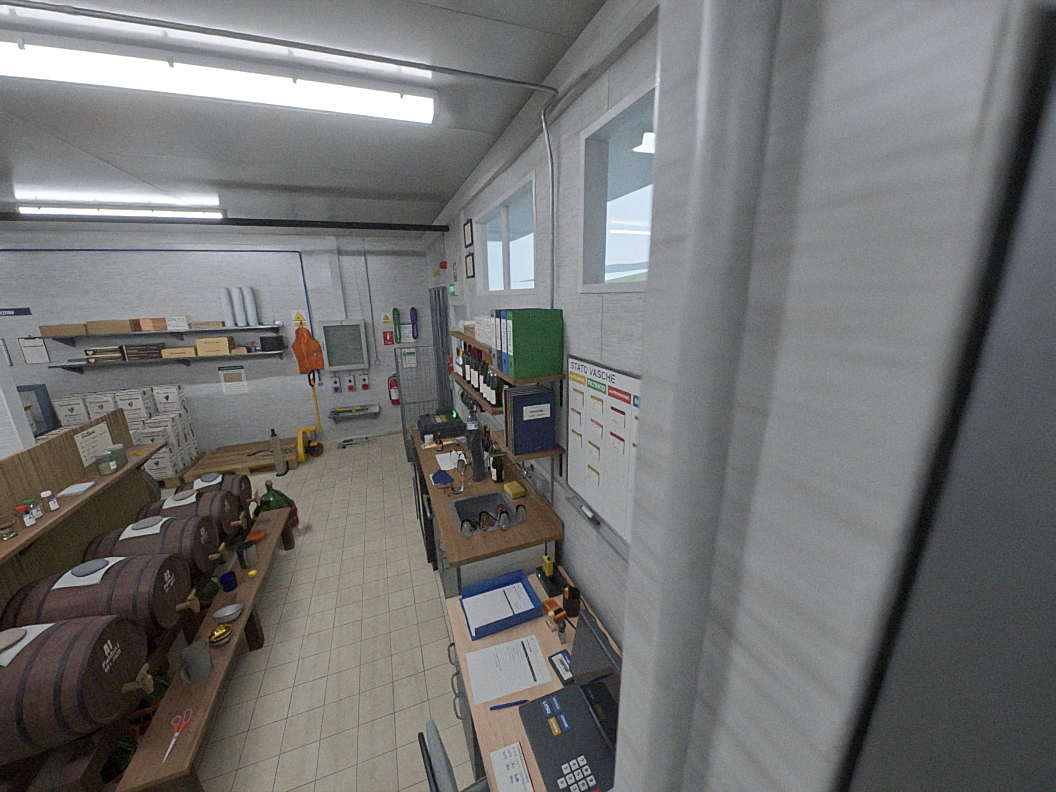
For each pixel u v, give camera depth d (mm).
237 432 5309
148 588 1741
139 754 1473
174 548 2096
